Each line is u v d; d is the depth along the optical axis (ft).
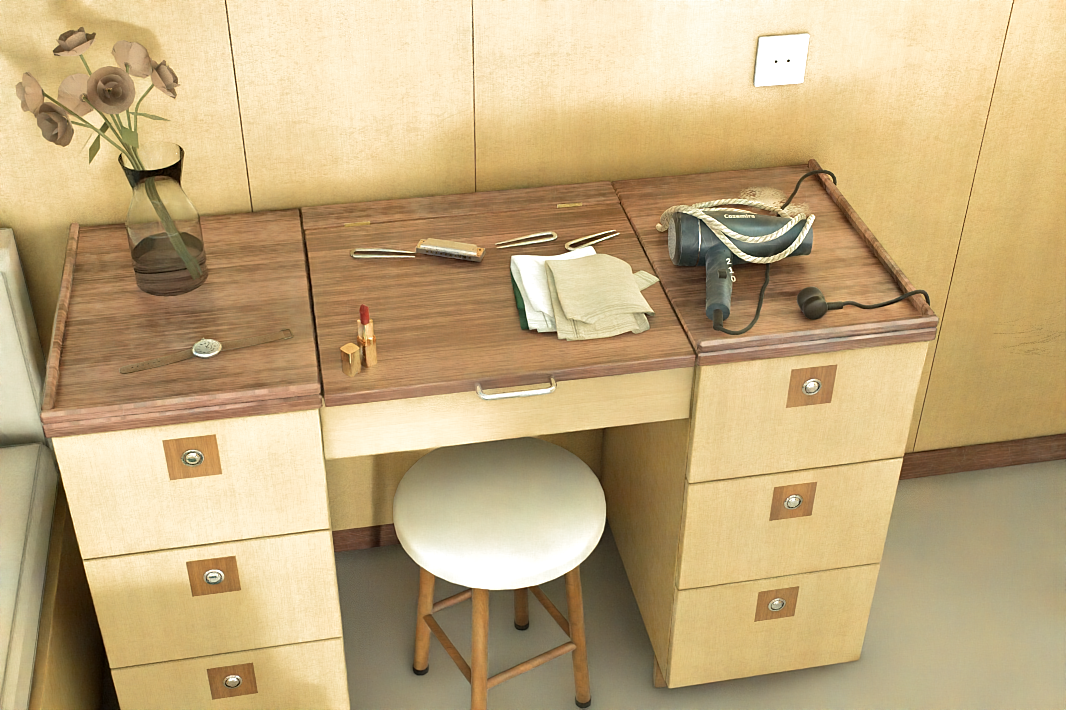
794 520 6.831
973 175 7.870
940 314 8.431
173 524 6.069
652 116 7.239
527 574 6.480
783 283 6.556
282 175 7.019
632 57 7.019
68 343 6.094
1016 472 9.268
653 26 6.941
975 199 7.972
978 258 8.233
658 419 6.352
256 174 6.987
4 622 6.048
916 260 8.149
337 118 6.895
